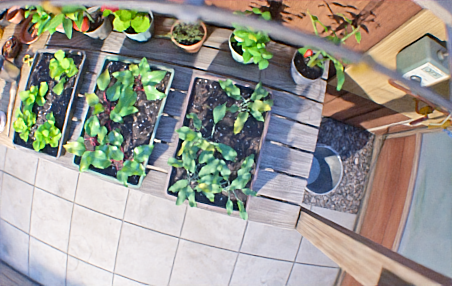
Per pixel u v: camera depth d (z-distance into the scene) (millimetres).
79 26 602
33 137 741
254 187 778
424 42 447
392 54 622
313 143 784
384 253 348
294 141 785
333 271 1545
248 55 676
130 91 685
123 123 743
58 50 742
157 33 800
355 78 886
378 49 633
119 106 662
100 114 746
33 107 743
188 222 1561
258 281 1544
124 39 799
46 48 800
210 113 747
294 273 1546
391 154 1375
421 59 462
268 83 792
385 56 651
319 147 1345
